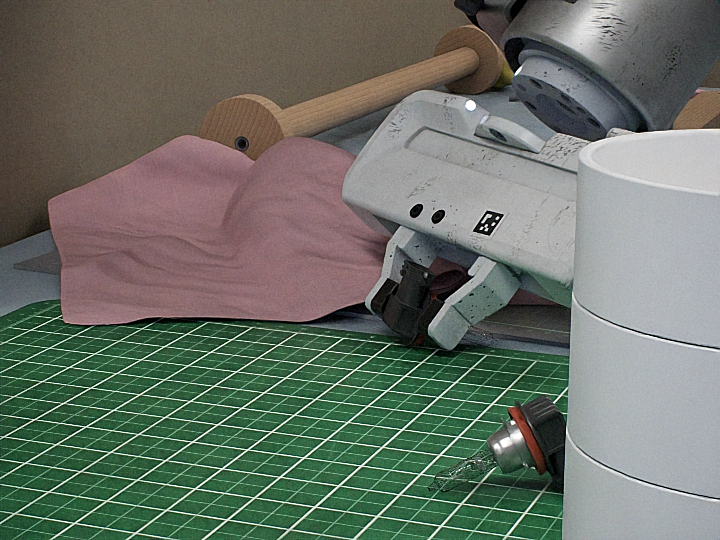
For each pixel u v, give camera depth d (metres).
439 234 0.928
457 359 0.909
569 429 0.466
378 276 1.005
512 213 0.899
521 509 0.710
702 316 0.417
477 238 0.905
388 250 0.956
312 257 1.024
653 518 0.434
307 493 0.723
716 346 0.417
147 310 0.976
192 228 1.177
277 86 1.589
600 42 0.908
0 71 1.166
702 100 1.713
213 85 1.467
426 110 0.986
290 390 0.854
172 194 1.214
